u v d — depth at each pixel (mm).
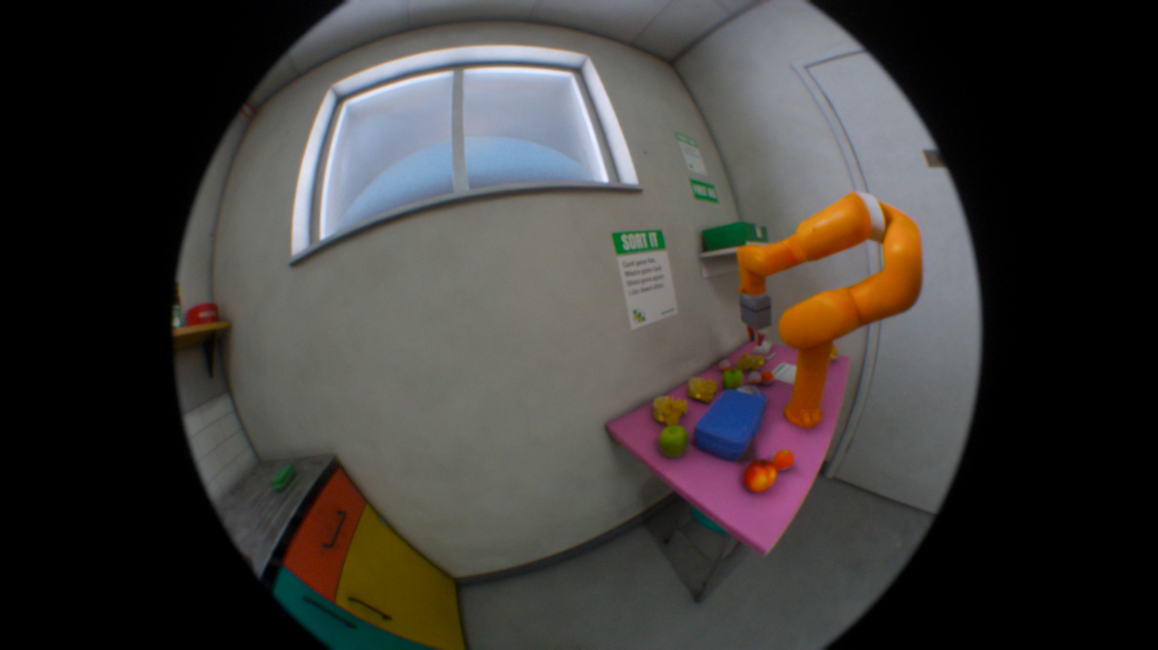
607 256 617
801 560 259
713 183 795
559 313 581
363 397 395
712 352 856
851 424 463
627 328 667
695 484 358
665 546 668
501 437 552
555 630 326
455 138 483
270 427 211
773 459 306
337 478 302
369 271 381
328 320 340
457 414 502
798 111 318
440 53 285
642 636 256
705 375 798
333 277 335
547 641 269
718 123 713
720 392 655
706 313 813
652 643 213
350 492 323
